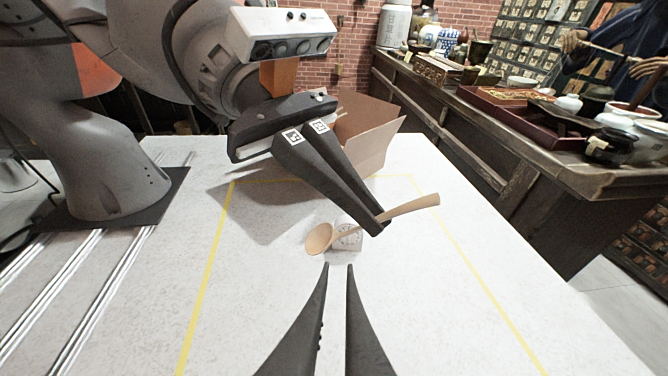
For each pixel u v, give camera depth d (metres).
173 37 0.220
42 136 0.524
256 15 0.169
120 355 0.435
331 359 0.452
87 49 0.486
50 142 0.534
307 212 0.756
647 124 0.800
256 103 0.227
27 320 0.452
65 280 0.528
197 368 0.428
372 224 0.221
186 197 0.773
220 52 0.219
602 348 0.499
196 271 0.574
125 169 0.634
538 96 1.159
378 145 0.844
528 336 0.508
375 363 0.091
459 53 1.768
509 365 0.464
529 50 2.288
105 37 0.255
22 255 0.557
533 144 0.871
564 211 0.883
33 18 0.406
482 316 0.535
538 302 0.570
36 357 0.425
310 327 0.107
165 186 0.740
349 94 1.001
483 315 0.537
